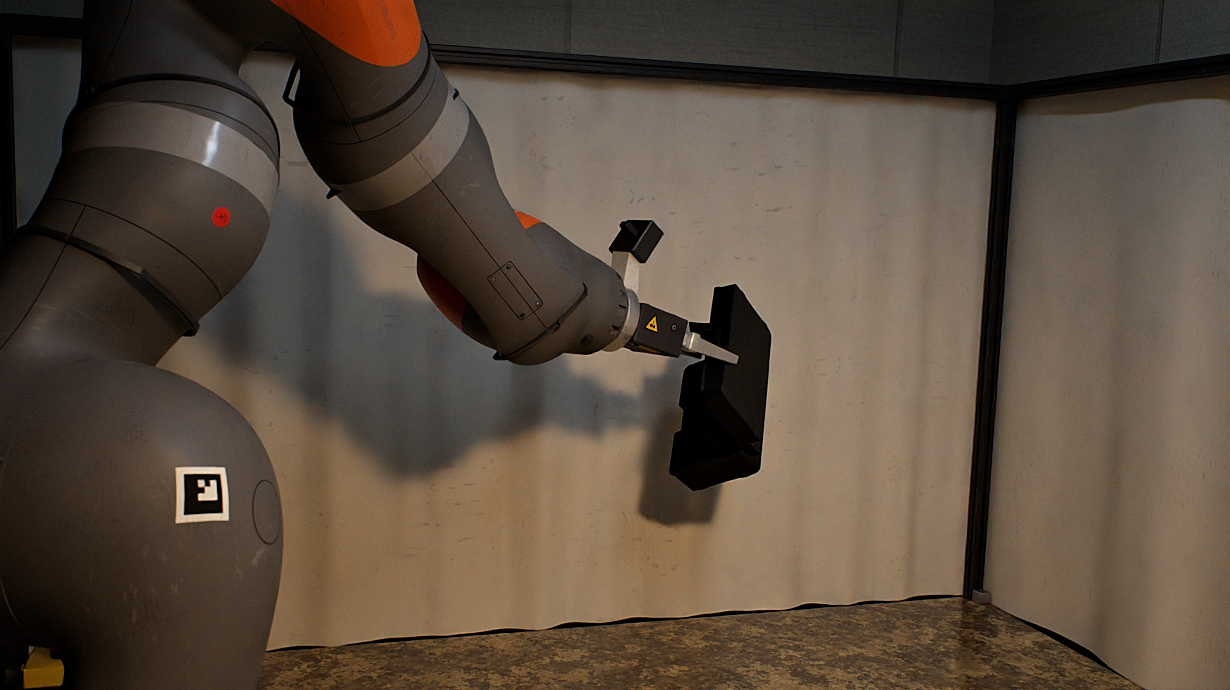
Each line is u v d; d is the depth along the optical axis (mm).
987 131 1664
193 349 1384
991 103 1661
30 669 1237
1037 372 1616
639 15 1619
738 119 1555
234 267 763
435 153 952
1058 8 1637
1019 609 1652
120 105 728
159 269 719
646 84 1514
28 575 616
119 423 634
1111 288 1488
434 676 1384
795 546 1653
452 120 963
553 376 1514
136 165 710
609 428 1551
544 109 1470
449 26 1545
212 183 729
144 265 712
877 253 1637
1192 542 1361
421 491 1488
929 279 1669
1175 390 1373
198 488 639
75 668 641
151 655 633
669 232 1544
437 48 1395
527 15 1573
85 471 618
